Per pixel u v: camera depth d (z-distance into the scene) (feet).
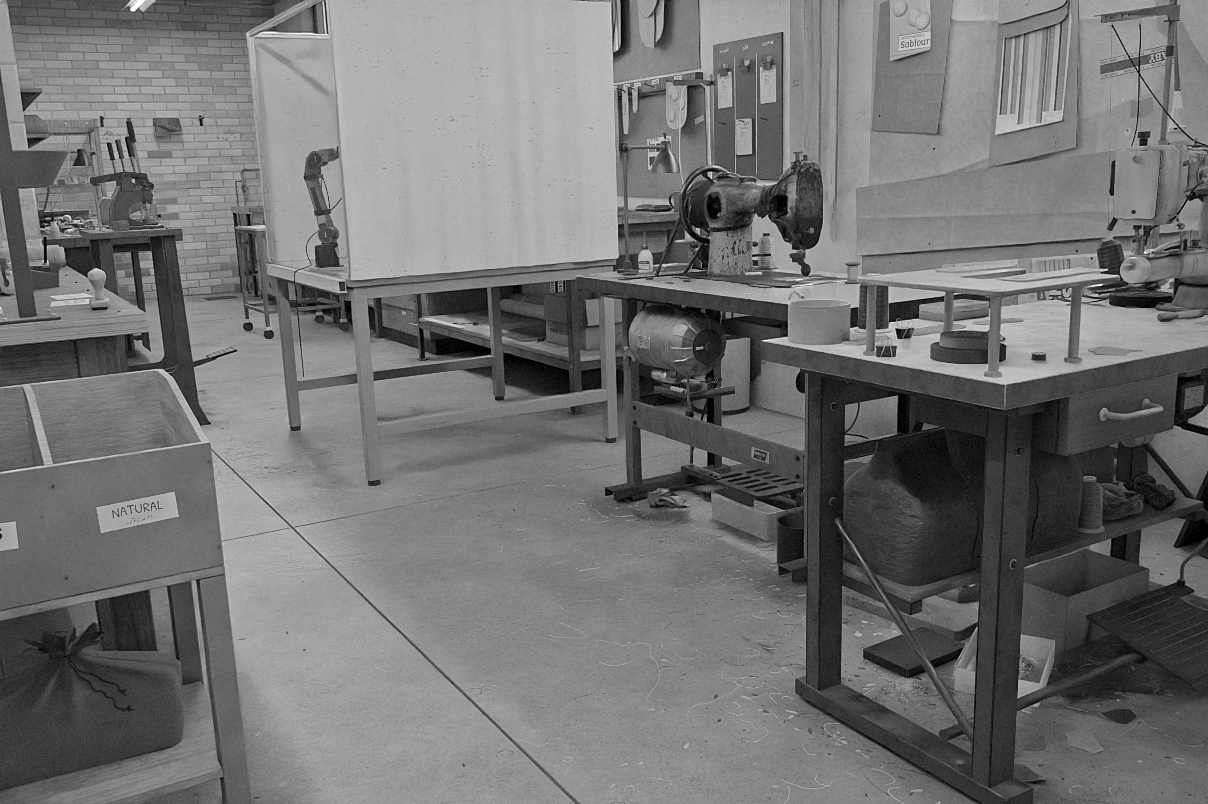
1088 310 7.464
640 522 11.073
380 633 8.601
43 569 5.106
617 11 17.656
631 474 11.765
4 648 8.572
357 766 6.666
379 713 7.316
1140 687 7.299
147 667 5.895
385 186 12.066
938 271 6.136
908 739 6.464
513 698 7.458
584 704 7.339
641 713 7.190
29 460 6.137
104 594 5.267
